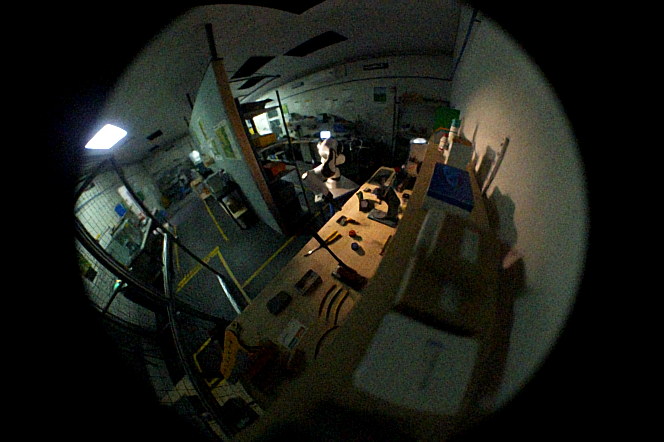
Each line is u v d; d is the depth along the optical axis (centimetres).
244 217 278.9
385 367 9.1
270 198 175.1
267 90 401.7
